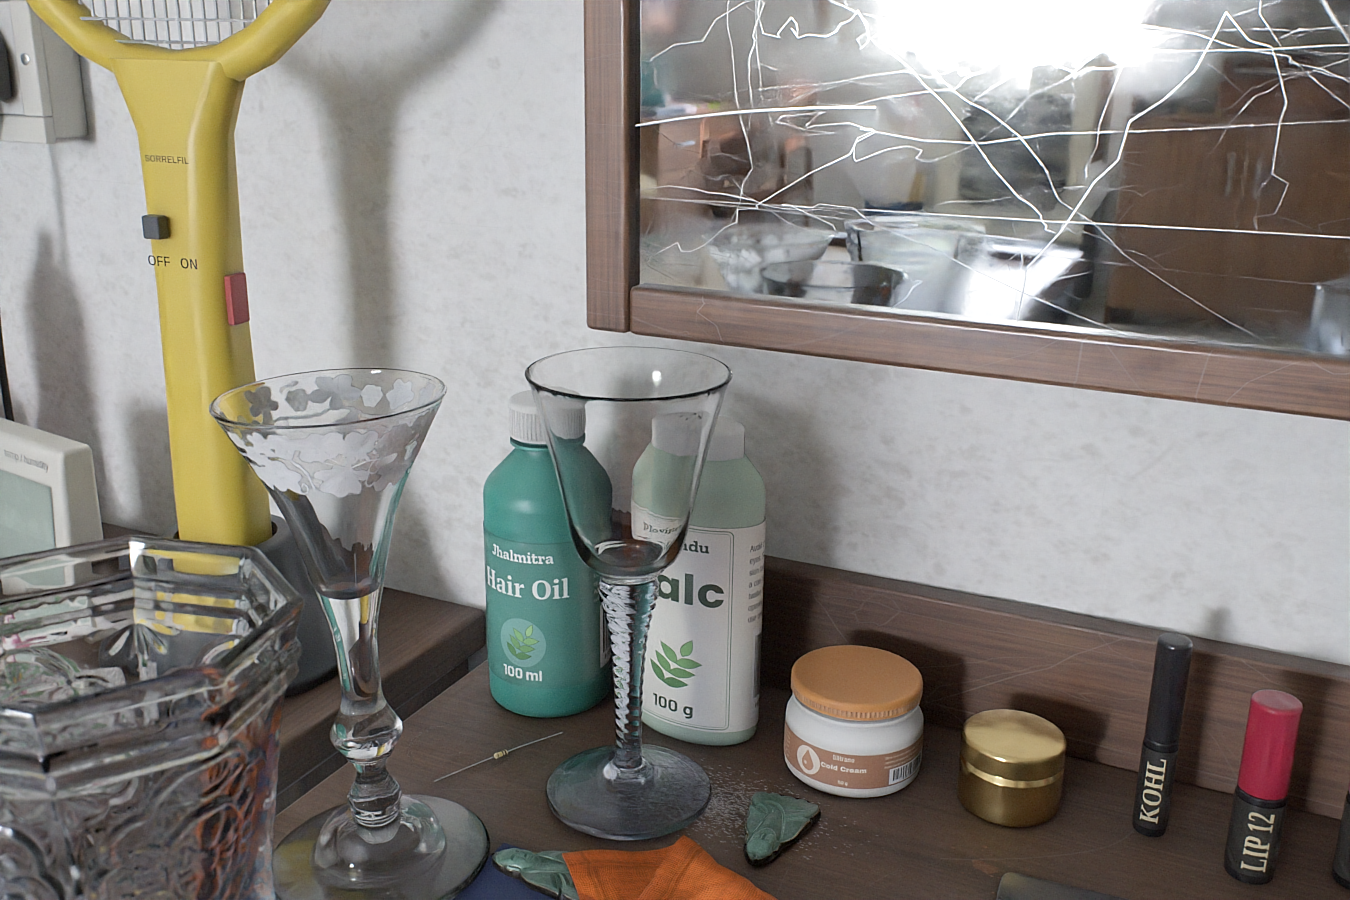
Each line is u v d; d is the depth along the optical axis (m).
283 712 0.584
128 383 0.763
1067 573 0.550
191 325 0.572
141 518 0.790
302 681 0.598
